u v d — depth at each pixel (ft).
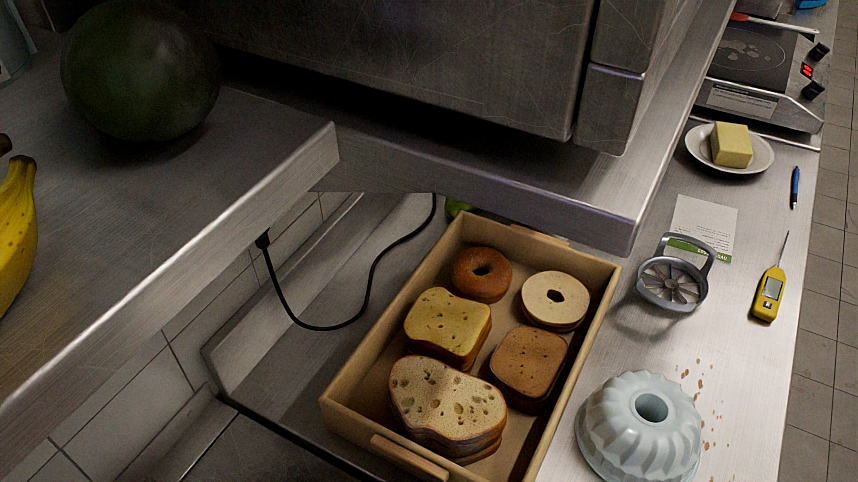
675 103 1.233
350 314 3.007
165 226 0.838
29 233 0.733
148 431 2.359
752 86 4.029
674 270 3.199
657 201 3.599
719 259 3.250
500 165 1.090
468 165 1.091
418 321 2.721
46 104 1.070
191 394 2.526
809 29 5.008
